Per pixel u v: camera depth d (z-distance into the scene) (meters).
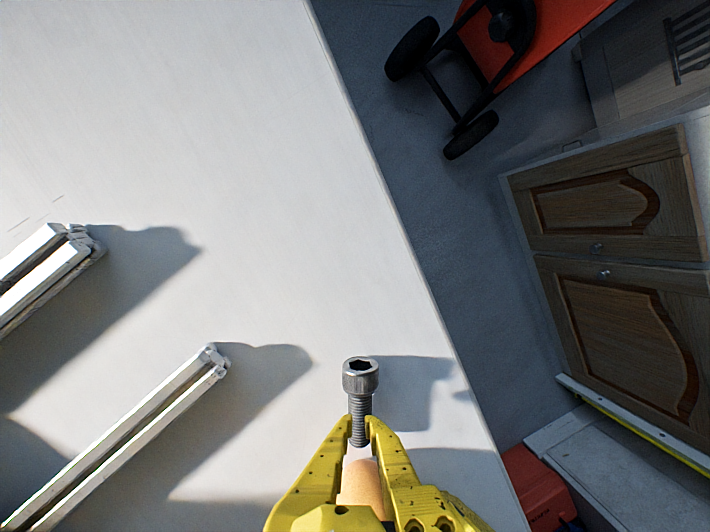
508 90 1.119
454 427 0.211
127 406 0.169
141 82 0.149
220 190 0.162
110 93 0.147
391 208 0.181
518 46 0.640
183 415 0.175
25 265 0.135
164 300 0.164
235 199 0.164
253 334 0.176
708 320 0.676
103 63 0.145
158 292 0.163
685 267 0.689
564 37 0.582
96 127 0.148
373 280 0.185
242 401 0.180
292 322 0.179
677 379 0.818
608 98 1.109
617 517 0.968
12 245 0.148
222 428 0.180
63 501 0.151
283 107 0.162
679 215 0.636
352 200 0.175
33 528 0.150
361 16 0.992
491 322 1.245
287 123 0.163
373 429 0.146
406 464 0.124
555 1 0.558
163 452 0.176
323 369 0.187
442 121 1.090
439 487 0.215
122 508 0.176
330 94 0.165
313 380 0.187
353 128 0.170
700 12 0.813
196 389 0.154
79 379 0.162
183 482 0.181
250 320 0.174
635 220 0.736
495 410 1.311
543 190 0.965
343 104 0.167
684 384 0.807
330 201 0.173
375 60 1.019
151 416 0.156
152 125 0.152
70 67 0.143
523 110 1.141
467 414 0.211
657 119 0.656
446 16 1.041
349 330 0.186
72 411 0.164
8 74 0.139
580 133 1.198
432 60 1.053
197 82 0.153
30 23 0.138
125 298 0.161
